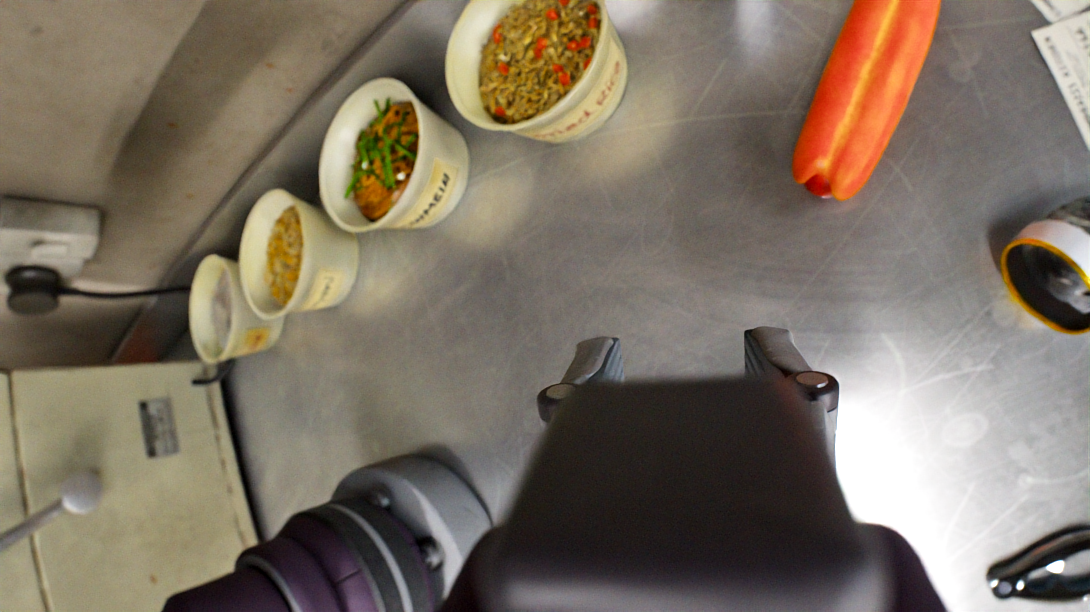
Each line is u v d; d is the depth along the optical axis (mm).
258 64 316
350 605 266
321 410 471
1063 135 194
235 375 566
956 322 223
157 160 354
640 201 312
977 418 215
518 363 355
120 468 424
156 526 431
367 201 367
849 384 249
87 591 346
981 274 217
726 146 286
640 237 312
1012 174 208
